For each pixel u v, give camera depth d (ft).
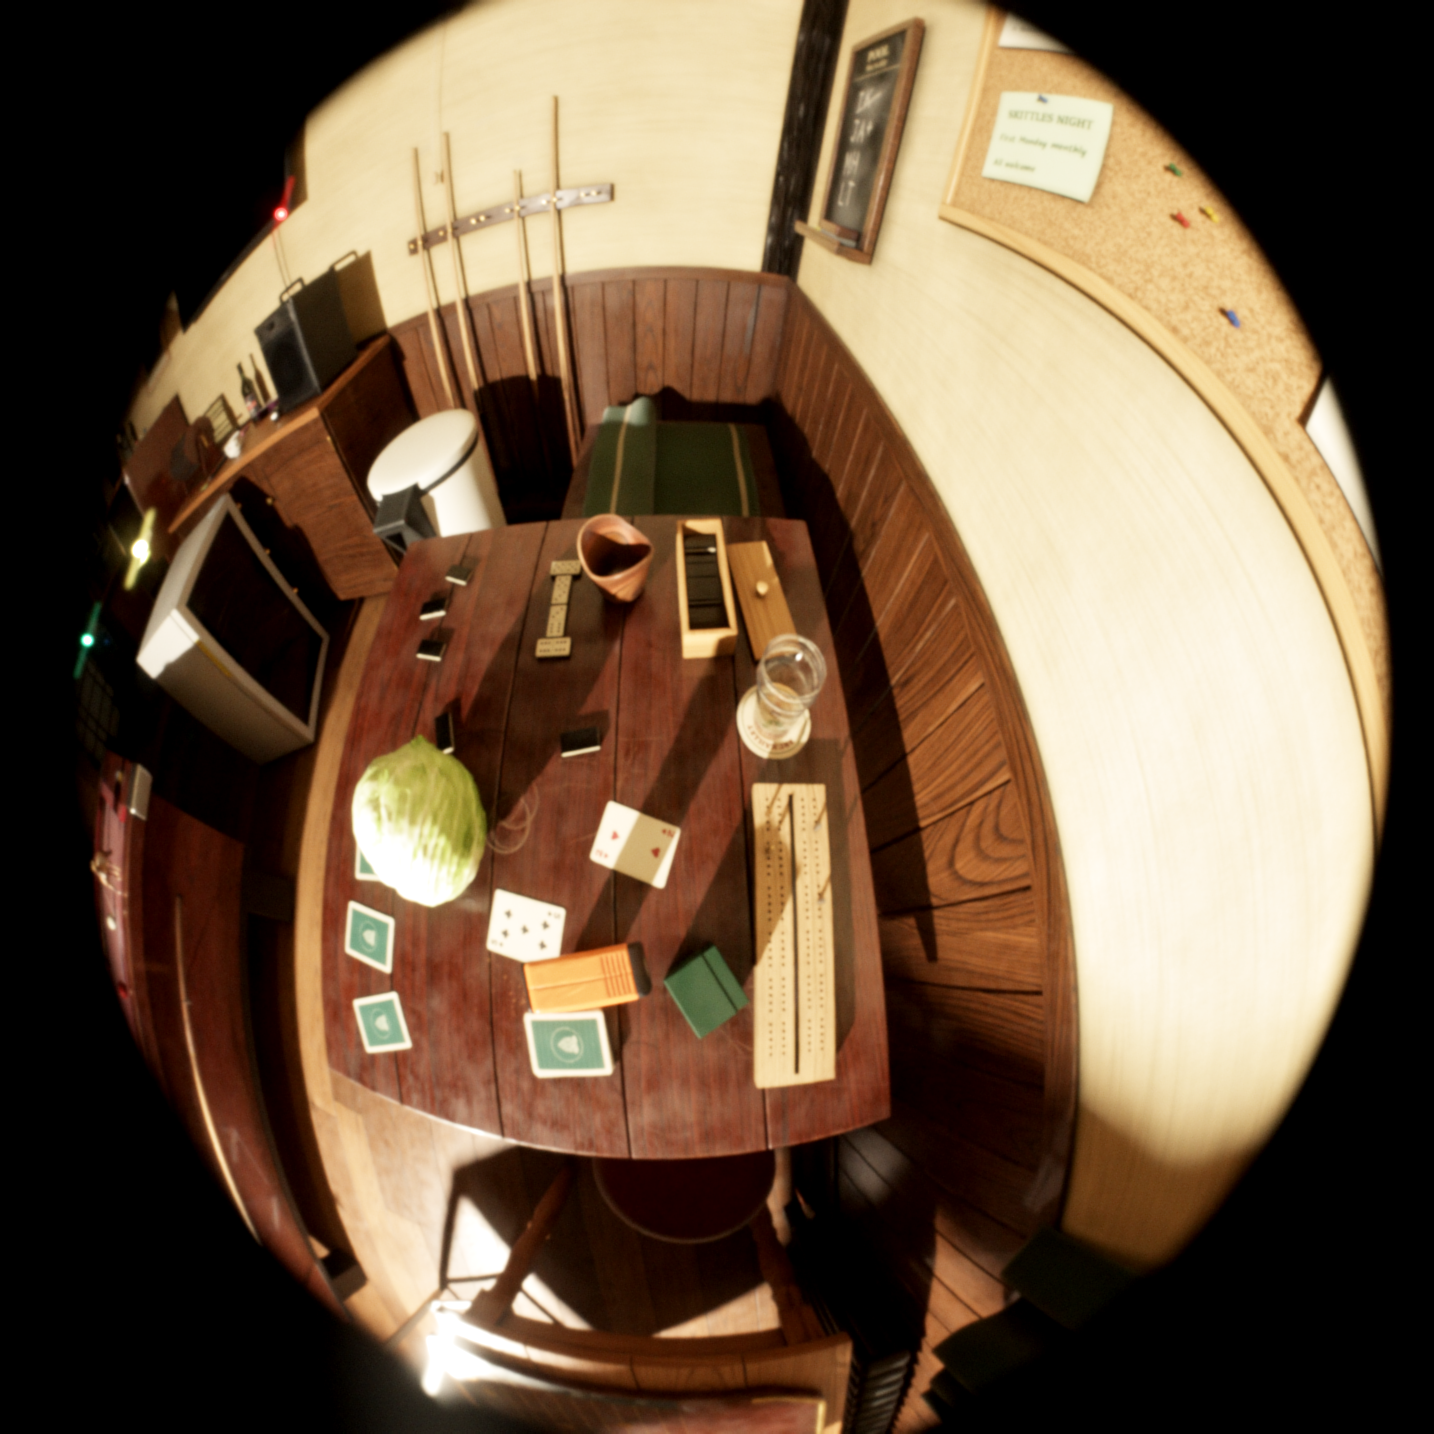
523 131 1.336
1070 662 0.930
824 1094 1.119
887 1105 1.097
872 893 1.450
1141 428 0.531
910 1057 1.619
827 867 1.415
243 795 2.942
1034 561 1.047
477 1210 1.797
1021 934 1.063
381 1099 2.093
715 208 2.509
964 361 1.185
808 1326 0.636
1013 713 1.161
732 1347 0.544
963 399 1.254
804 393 3.211
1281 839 0.207
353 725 1.455
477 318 2.999
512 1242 1.694
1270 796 0.258
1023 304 0.786
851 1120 1.072
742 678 1.772
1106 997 0.642
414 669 1.616
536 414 4.270
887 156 0.996
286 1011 2.062
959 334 1.164
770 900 1.351
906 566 1.884
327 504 2.874
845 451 2.492
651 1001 1.222
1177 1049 0.335
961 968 1.365
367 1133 1.804
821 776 1.627
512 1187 2.061
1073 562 0.881
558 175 1.908
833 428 2.652
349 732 1.438
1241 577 0.331
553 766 1.526
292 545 3.036
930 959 1.602
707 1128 1.039
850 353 2.150
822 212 1.915
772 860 1.410
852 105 1.007
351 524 3.226
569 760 1.544
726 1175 1.513
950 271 1.075
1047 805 0.990
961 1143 1.047
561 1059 1.052
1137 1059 0.452
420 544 1.938
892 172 1.125
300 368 1.640
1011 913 1.132
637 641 1.793
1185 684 0.529
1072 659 0.922
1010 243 0.662
